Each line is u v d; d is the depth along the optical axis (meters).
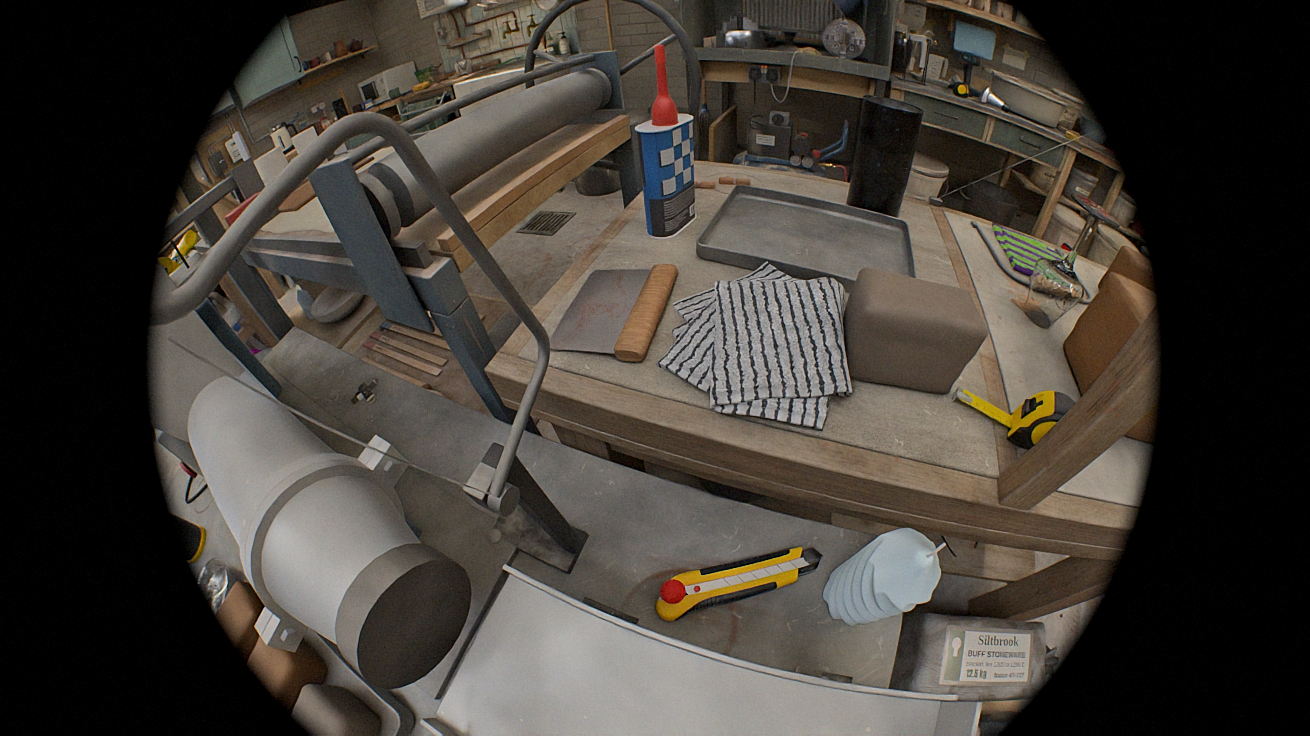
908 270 0.477
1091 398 0.169
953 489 0.281
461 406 0.542
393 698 0.265
